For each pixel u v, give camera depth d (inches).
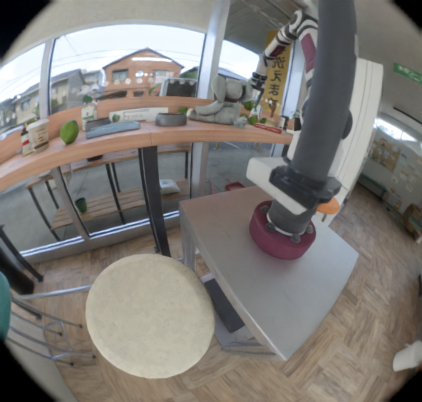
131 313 7.93
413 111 32.14
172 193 52.89
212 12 15.83
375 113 23.19
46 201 42.01
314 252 12.23
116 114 15.08
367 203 94.12
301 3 14.74
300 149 5.89
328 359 14.81
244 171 98.42
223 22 16.57
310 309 7.52
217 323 21.73
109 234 35.41
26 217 28.53
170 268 12.35
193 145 37.82
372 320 19.52
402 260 37.97
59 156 6.87
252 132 17.66
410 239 54.19
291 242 10.81
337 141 4.79
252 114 29.32
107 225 43.10
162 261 12.86
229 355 19.39
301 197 5.80
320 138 4.93
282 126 27.62
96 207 39.77
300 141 5.85
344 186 39.95
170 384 11.64
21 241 19.35
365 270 37.54
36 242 24.18
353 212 75.56
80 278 24.69
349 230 58.96
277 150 56.82
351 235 55.71
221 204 16.90
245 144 173.39
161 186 50.89
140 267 11.67
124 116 15.92
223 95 16.86
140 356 5.27
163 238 20.60
